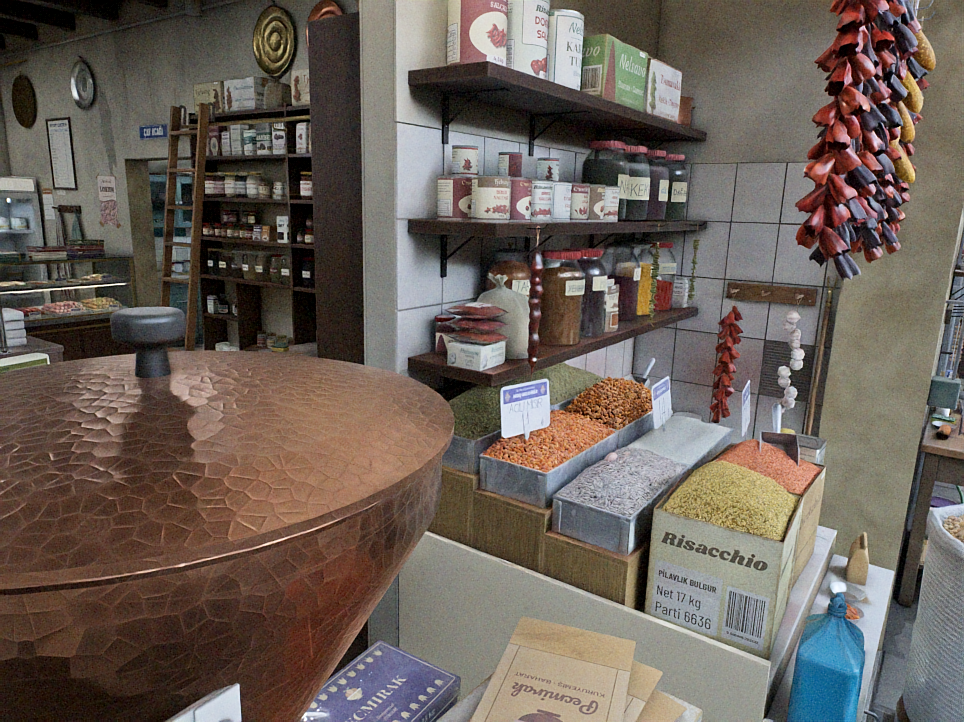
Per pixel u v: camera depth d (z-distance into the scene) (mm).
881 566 2796
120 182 5836
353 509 243
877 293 2637
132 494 225
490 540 1841
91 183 6126
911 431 2651
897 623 3048
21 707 218
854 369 2729
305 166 4369
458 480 1872
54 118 6283
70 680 210
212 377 327
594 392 2184
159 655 216
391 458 277
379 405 326
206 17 4790
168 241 4728
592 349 2239
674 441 2070
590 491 1707
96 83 5786
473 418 1917
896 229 2461
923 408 2614
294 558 235
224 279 4865
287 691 285
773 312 2919
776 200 2837
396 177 1794
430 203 1917
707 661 1505
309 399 318
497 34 1714
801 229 1403
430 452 292
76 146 6168
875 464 2744
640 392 2279
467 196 1825
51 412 278
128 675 217
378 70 1764
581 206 2097
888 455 2711
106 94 5724
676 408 3250
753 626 1520
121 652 211
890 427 2690
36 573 193
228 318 4918
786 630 1646
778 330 2920
